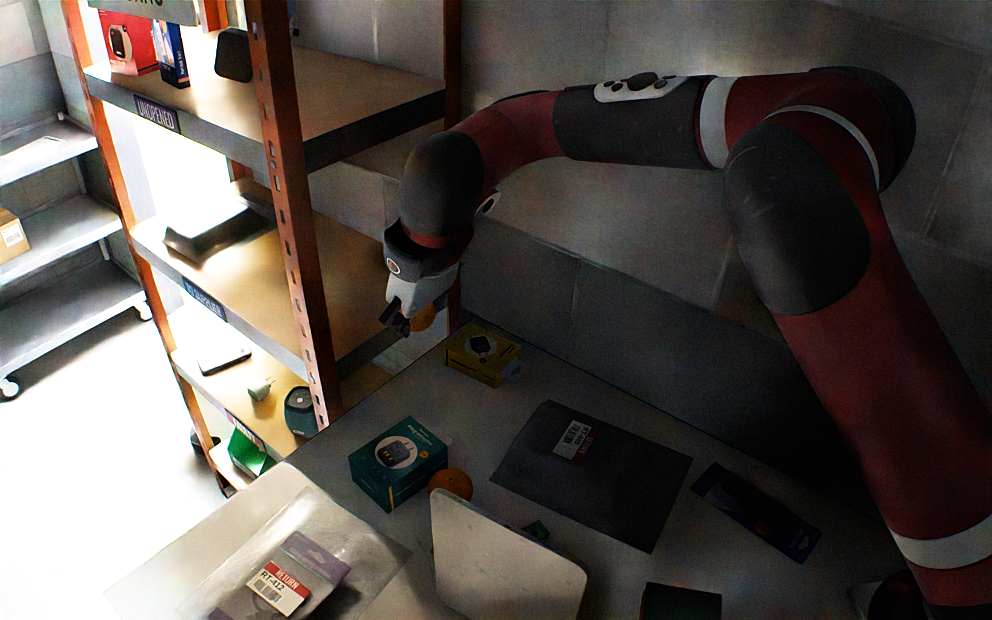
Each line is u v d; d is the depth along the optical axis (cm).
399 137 115.5
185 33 695.0
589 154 68.0
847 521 86.6
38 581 162.4
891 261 35.8
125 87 101.0
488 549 63.3
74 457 201.2
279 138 75.8
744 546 84.1
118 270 267.4
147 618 73.1
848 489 87.9
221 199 136.9
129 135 220.8
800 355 41.6
